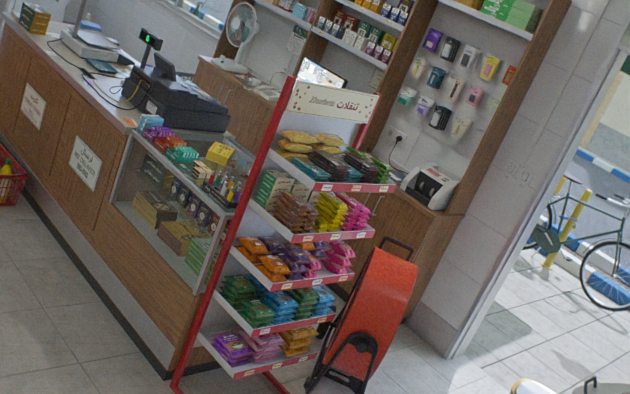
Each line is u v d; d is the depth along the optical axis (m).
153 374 2.946
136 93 3.323
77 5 6.873
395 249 3.968
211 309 2.821
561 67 3.624
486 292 3.959
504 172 3.858
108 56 3.865
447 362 4.083
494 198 3.901
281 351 2.936
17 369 2.637
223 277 2.763
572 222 6.450
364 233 2.749
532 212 3.789
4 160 3.876
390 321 3.017
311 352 3.038
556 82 3.644
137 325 3.009
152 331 2.928
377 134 4.437
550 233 6.404
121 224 3.108
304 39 4.924
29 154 3.794
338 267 2.834
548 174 3.672
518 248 3.940
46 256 3.448
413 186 3.994
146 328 2.960
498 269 3.895
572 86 3.582
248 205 2.595
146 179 3.277
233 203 2.651
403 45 4.133
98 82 3.479
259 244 2.641
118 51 3.975
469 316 4.003
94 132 3.271
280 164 2.477
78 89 3.344
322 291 2.910
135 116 3.215
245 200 2.574
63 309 3.109
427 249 3.931
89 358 2.874
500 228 3.874
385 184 2.670
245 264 2.606
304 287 2.818
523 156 3.760
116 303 3.131
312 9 4.726
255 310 2.607
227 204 2.635
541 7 3.686
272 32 5.157
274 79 5.157
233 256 2.737
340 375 3.515
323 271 2.838
